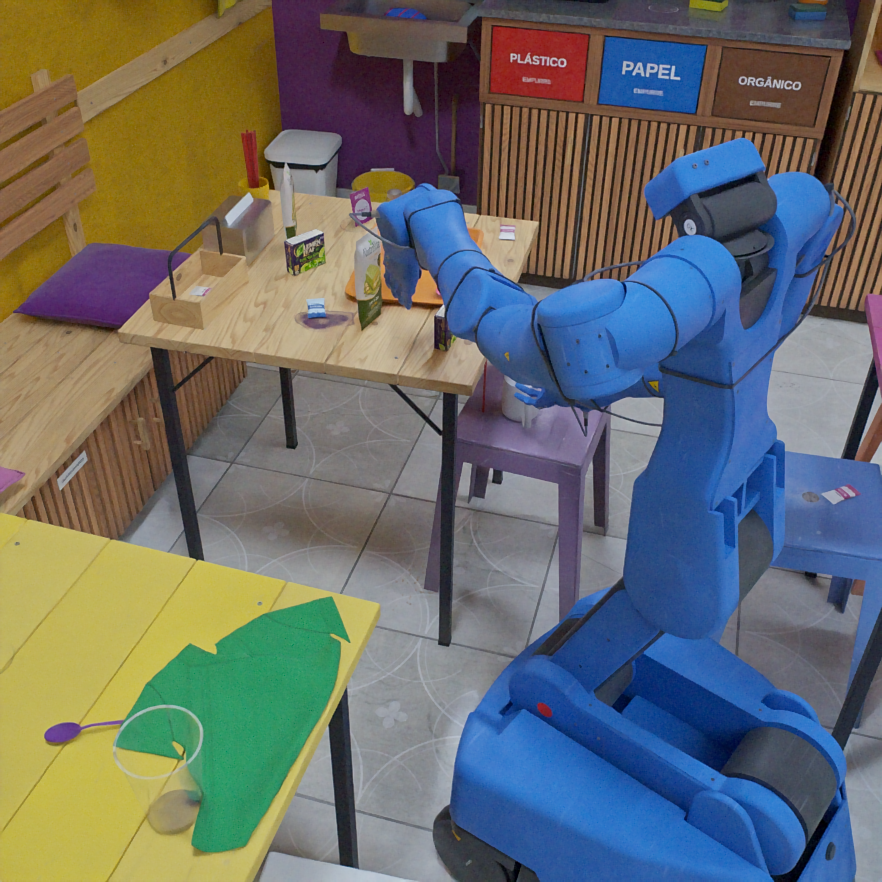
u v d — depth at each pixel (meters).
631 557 1.395
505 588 2.461
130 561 1.453
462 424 2.232
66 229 2.784
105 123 2.886
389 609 2.402
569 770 1.618
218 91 3.500
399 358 1.888
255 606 1.387
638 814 1.557
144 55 2.996
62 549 1.471
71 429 2.231
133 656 1.315
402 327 1.977
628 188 3.302
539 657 1.702
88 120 2.806
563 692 1.642
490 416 2.257
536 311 1.159
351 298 2.064
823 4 3.156
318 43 3.820
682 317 1.055
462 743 1.661
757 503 1.409
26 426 2.238
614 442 2.934
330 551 2.555
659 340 1.045
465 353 1.905
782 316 1.268
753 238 1.163
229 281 2.022
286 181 2.110
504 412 2.242
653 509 1.327
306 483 2.765
